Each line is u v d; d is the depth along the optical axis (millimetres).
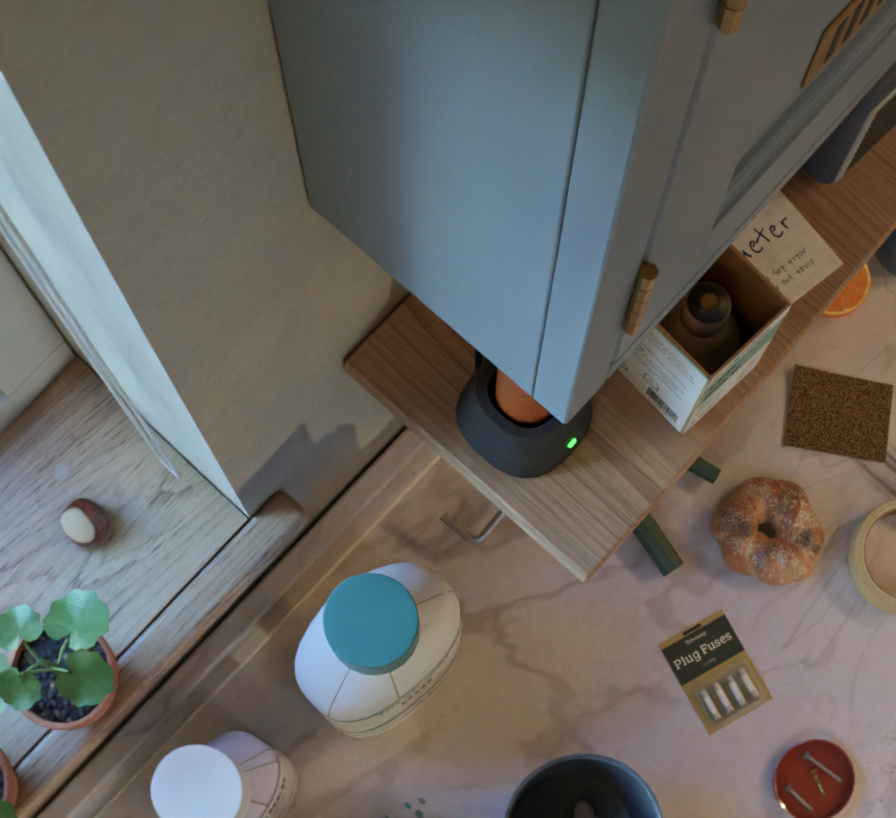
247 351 825
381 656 980
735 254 875
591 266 533
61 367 1088
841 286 988
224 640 1194
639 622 1271
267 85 616
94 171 551
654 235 558
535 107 463
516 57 445
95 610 956
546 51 427
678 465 956
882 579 1279
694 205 579
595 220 498
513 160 509
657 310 692
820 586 1278
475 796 1235
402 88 531
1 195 703
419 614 1037
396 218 656
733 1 386
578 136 457
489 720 1251
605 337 628
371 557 1287
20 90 473
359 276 888
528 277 591
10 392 1046
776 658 1262
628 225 506
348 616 987
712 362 908
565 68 427
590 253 524
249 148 646
